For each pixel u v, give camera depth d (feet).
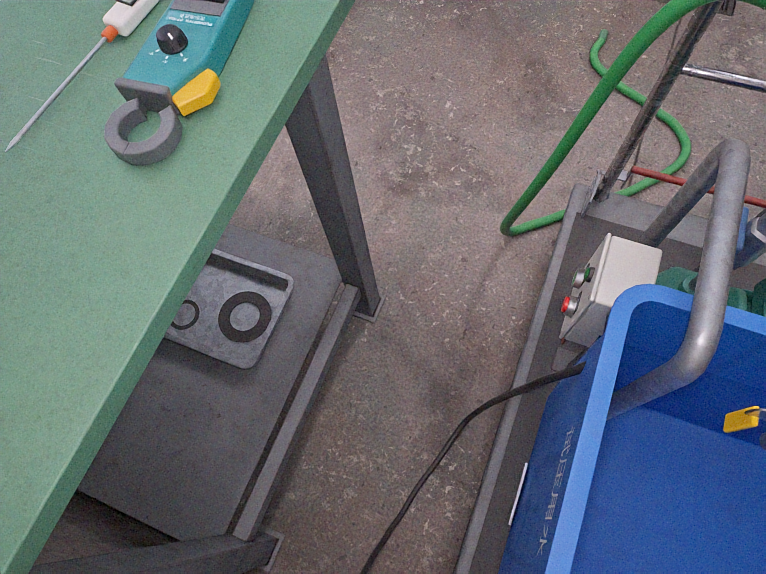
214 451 3.055
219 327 3.334
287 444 3.050
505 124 4.550
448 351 3.794
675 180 3.113
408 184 4.379
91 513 3.317
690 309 1.744
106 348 1.167
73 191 1.343
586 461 1.582
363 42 5.051
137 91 1.348
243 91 1.436
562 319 3.184
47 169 1.378
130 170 1.357
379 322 3.918
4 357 1.176
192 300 3.433
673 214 2.201
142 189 1.330
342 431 3.625
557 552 1.493
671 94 4.550
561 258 3.349
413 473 3.485
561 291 3.255
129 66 1.380
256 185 4.485
